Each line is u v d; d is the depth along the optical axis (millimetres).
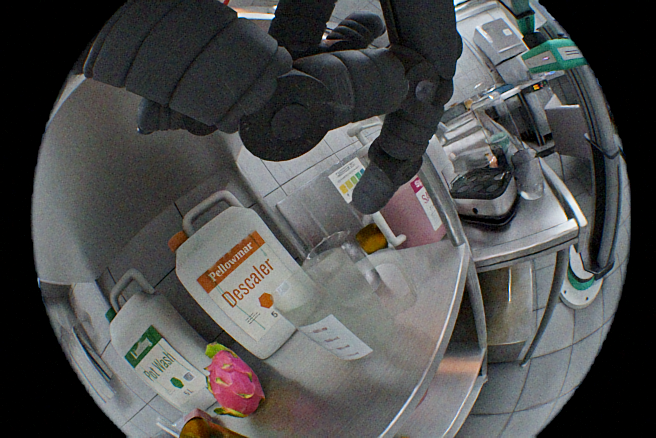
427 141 55
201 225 407
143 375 86
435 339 130
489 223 304
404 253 297
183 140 219
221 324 227
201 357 193
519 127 1618
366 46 51
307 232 563
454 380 263
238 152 438
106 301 143
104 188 103
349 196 702
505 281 527
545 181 210
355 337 148
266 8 883
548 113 469
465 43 1310
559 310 255
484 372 340
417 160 63
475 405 286
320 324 141
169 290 309
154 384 93
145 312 153
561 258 125
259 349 241
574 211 90
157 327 159
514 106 1219
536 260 634
